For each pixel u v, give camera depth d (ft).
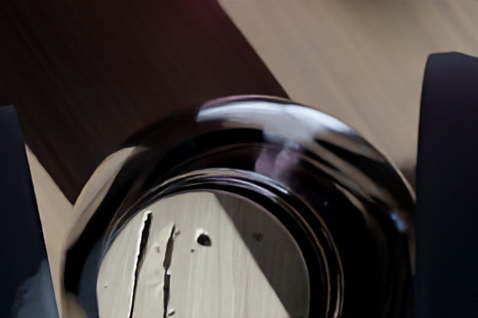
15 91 0.594
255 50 0.564
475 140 0.219
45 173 0.591
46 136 0.591
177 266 0.243
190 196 0.243
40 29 0.590
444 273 0.209
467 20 0.539
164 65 0.575
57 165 0.590
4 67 0.595
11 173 0.238
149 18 0.576
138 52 0.578
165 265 0.244
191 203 0.243
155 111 0.577
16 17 0.593
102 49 0.582
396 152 0.549
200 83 0.571
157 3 0.575
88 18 0.584
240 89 0.566
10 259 0.227
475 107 0.226
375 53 0.550
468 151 0.218
